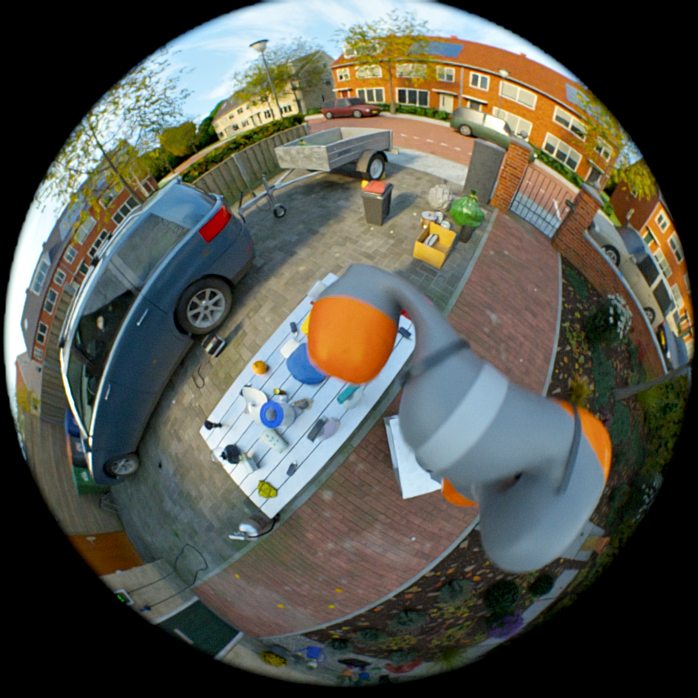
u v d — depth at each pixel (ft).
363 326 0.746
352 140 6.072
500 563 0.242
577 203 3.301
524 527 0.271
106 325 2.964
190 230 3.625
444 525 3.294
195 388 5.522
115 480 2.829
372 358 0.766
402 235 6.821
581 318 4.598
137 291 3.101
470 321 5.284
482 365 0.569
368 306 0.769
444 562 2.715
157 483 4.137
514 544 0.248
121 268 2.507
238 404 2.782
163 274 3.506
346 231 7.202
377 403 4.811
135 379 3.686
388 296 0.796
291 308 6.131
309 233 7.430
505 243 6.316
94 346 3.890
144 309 3.387
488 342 4.977
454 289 5.728
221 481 4.291
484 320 5.234
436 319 0.666
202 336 6.261
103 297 3.927
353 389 1.828
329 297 0.807
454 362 0.561
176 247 3.499
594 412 3.179
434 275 5.995
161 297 3.730
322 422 1.755
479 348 4.956
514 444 0.396
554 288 5.281
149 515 3.372
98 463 2.091
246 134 7.195
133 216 2.285
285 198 9.063
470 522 3.165
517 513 0.346
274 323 6.009
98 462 2.103
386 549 3.226
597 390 3.394
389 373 2.716
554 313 4.921
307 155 6.353
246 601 2.020
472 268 5.966
